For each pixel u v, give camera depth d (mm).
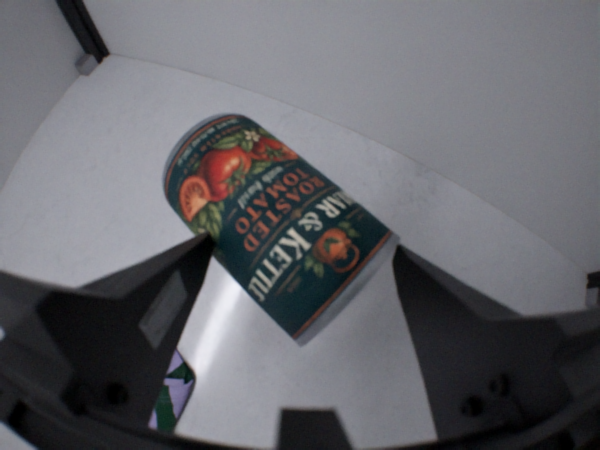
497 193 294
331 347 254
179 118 311
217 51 281
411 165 321
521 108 179
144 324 64
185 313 88
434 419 70
